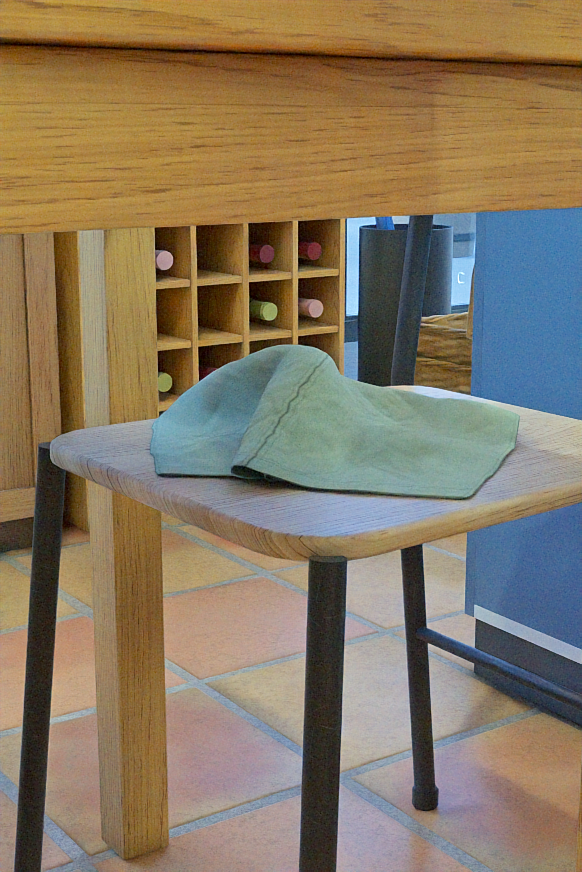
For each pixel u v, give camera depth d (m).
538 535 1.555
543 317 1.503
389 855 1.273
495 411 0.982
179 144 0.476
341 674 0.745
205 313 2.509
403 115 0.530
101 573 1.221
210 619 1.890
